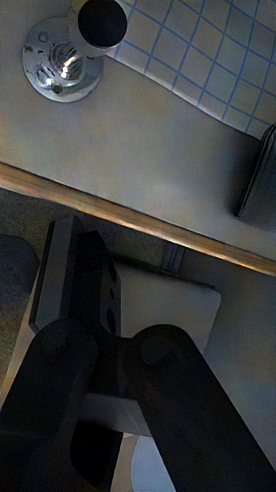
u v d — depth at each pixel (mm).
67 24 350
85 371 73
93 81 366
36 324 84
